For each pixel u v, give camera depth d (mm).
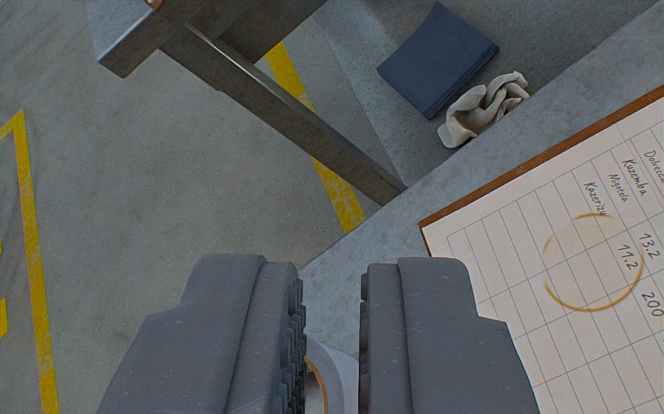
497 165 539
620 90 508
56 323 2201
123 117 2420
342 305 568
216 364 64
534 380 460
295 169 1899
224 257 82
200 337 68
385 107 1534
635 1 1306
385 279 79
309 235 1788
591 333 452
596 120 510
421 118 1470
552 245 487
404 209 570
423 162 1426
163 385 62
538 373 460
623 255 459
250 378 64
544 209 500
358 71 1616
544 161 515
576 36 1345
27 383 2169
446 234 533
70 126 2580
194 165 2128
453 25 1491
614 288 454
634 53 513
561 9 1385
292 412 79
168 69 2383
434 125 1446
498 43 1436
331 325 566
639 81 503
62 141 2571
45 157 2593
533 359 465
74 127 2563
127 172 2293
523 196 512
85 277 2209
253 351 68
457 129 1355
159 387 62
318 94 1957
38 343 2212
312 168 1867
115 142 2391
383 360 66
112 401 61
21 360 2227
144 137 2314
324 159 1093
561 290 472
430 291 75
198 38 879
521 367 65
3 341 2314
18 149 2717
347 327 558
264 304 74
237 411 61
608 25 1317
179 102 2283
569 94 529
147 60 2470
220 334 68
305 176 1870
